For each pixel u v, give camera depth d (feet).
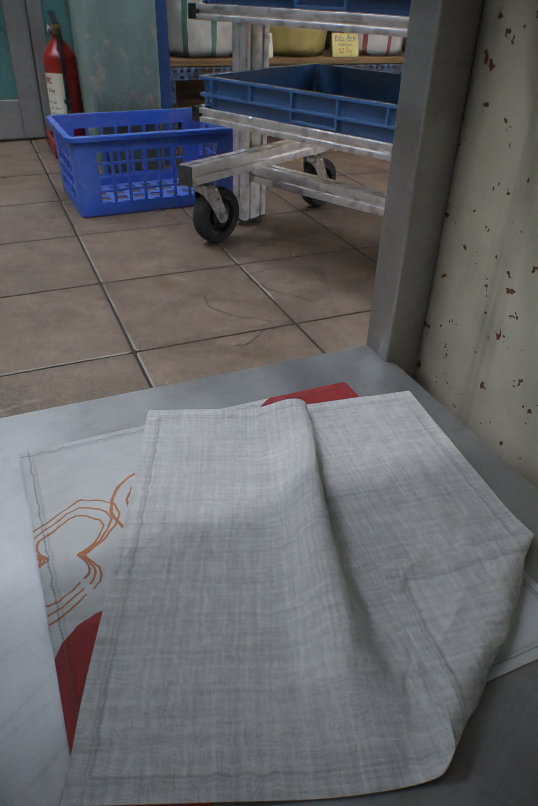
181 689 1.053
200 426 1.673
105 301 3.911
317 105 3.652
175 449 1.590
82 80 6.115
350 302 3.997
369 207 4.355
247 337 3.572
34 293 3.980
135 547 1.314
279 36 6.993
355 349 2.061
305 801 0.922
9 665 1.089
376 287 1.955
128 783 0.929
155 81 5.892
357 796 0.929
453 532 1.378
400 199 1.743
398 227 1.779
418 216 1.738
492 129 1.544
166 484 1.478
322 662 1.071
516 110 1.462
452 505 1.449
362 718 1.007
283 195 5.926
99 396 3.035
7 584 1.234
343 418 1.723
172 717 1.013
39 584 1.236
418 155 1.635
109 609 1.185
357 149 3.532
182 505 1.423
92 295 3.978
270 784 0.934
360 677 1.049
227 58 6.804
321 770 0.954
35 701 1.037
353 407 1.770
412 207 1.714
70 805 0.901
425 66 1.531
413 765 0.964
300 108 3.736
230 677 1.074
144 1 5.501
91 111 5.993
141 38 5.650
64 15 7.010
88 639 1.135
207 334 3.588
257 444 1.614
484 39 1.505
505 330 1.650
